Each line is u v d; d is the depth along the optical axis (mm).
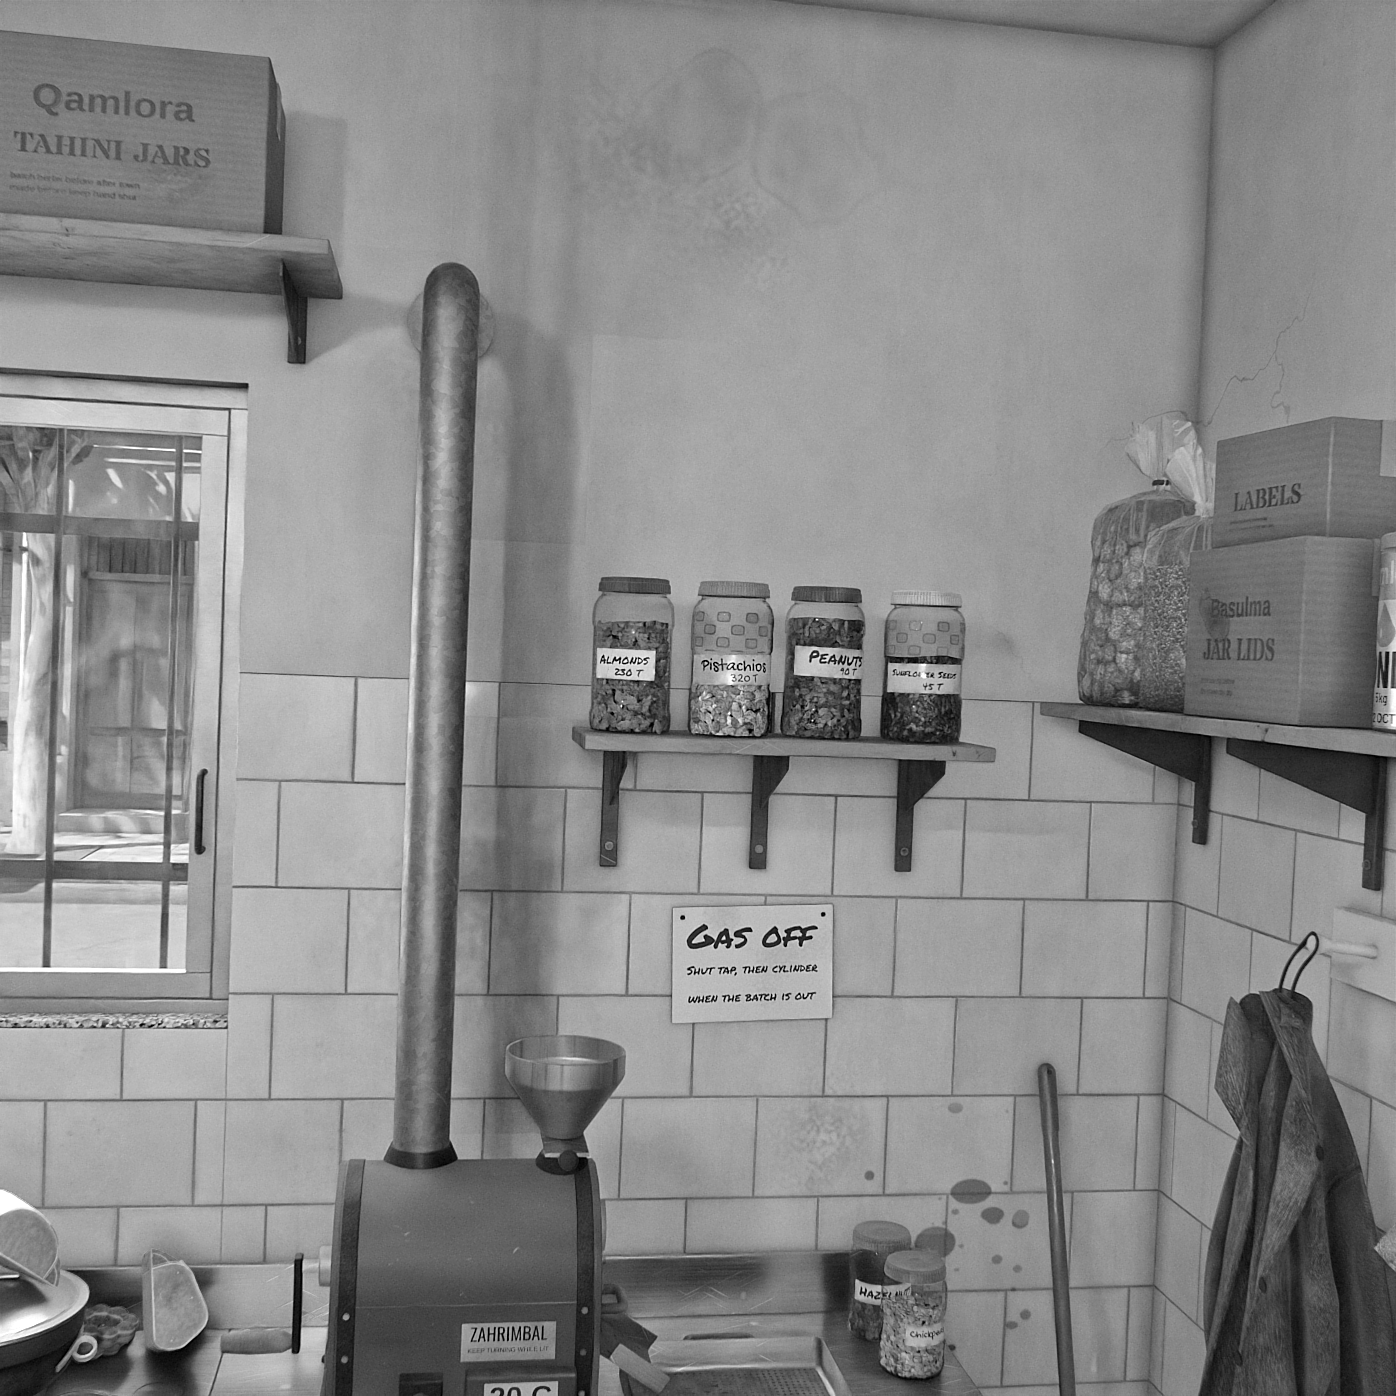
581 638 2256
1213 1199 2258
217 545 2221
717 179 2266
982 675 2354
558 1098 1903
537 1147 2270
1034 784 2374
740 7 2263
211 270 2025
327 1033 2217
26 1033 2151
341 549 2198
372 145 2186
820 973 2324
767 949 2310
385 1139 2235
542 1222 1877
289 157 2169
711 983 2298
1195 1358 2292
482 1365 1838
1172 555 2016
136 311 2143
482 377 2221
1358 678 1650
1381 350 1921
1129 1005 2410
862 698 2326
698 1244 2313
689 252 2263
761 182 2276
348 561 2200
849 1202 2349
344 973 2218
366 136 2185
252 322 2168
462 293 1924
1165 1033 2421
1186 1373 2317
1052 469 2361
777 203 2281
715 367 2274
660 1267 2291
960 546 2342
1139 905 2408
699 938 2293
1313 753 1869
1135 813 2402
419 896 1930
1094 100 2353
